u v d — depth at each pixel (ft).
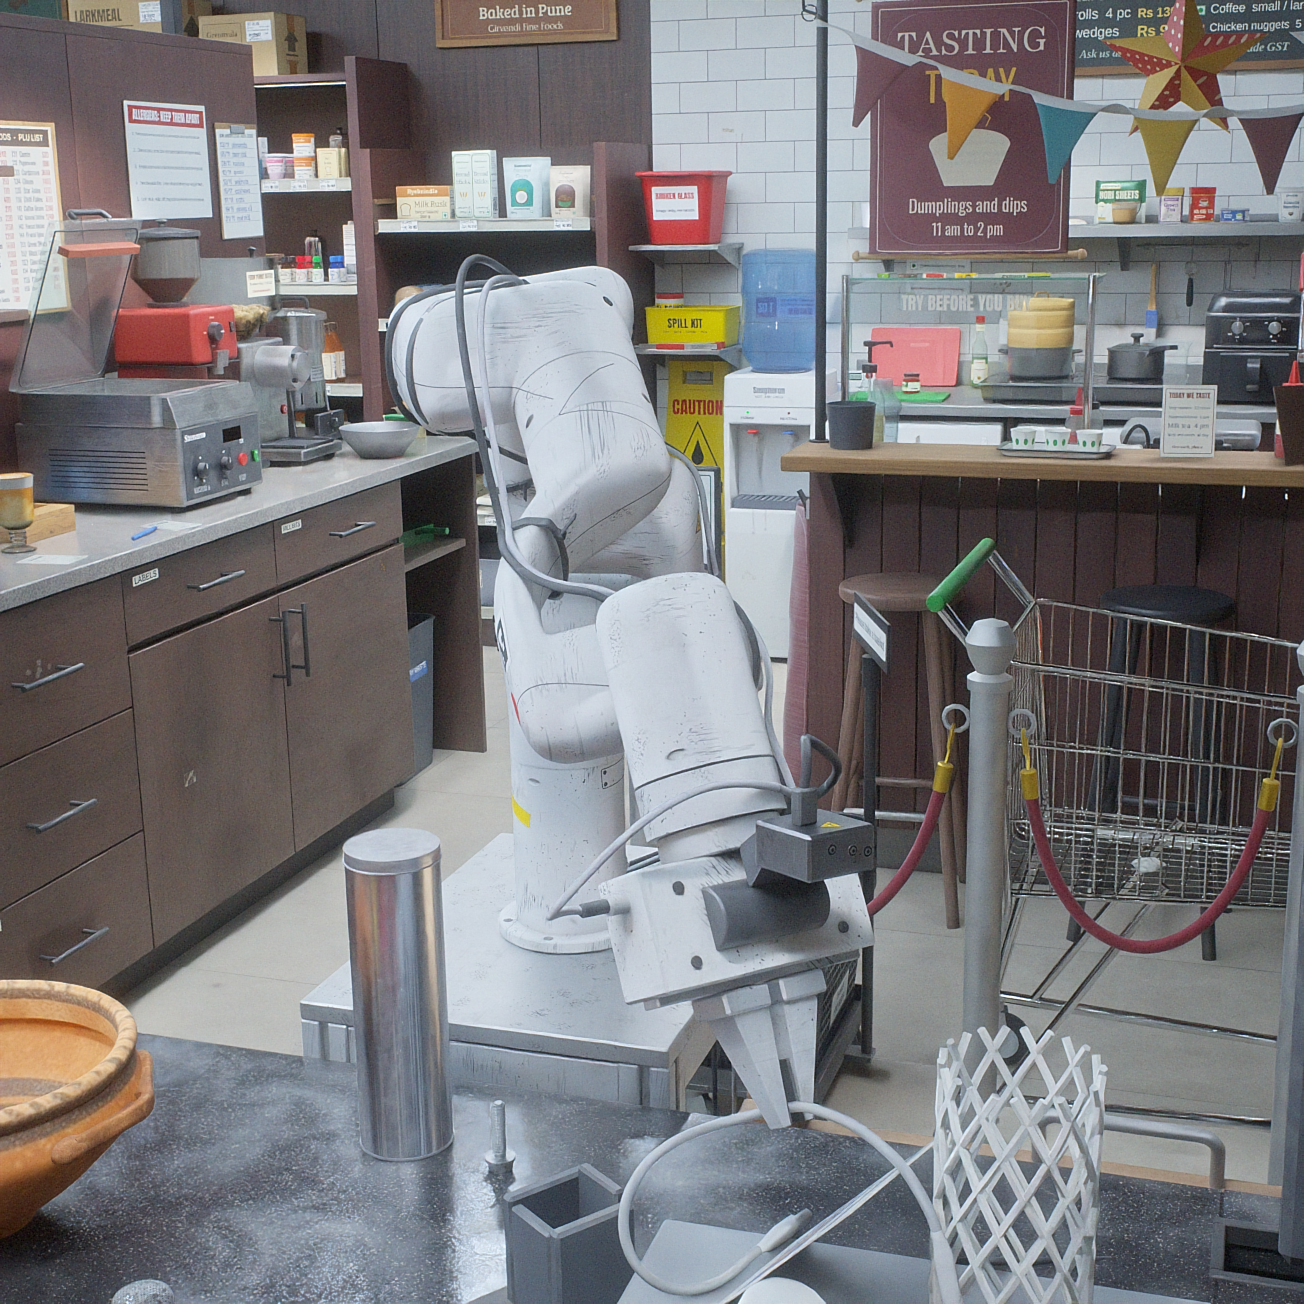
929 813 8.224
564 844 4.992
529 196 19.911
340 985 4.842
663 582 3.132
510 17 20.915
